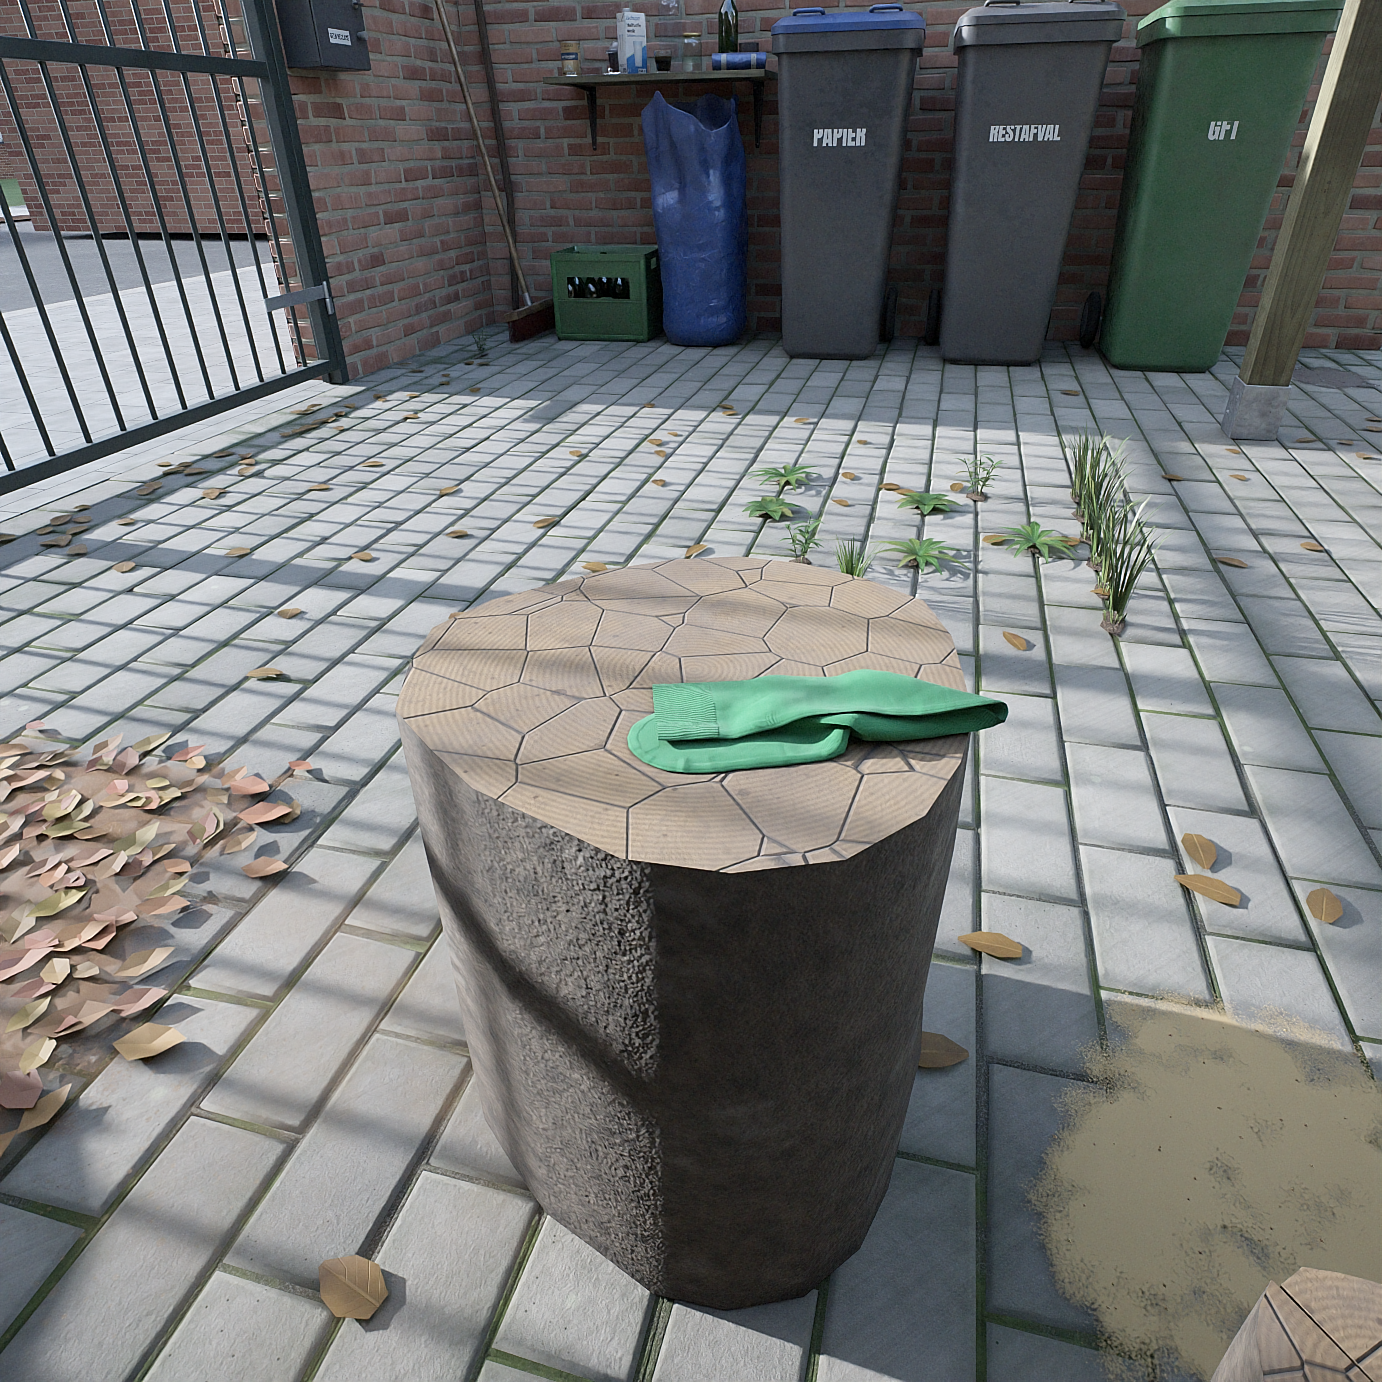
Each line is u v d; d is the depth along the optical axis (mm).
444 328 3806
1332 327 3409
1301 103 2683
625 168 3751
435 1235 706
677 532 1949
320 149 2951
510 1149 739
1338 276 3323
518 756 523
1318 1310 425
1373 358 3286
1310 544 1825
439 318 3758
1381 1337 415
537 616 676
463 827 534
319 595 1705
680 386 3088
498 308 4187
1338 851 1063
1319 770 1197
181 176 2449
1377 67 2021
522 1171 732
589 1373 626
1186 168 2820
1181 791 1164
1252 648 1477
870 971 508
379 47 3177
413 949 963
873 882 470
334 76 2975
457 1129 782
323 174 2977
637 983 491
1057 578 1722
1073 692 1370
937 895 569
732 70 3224
